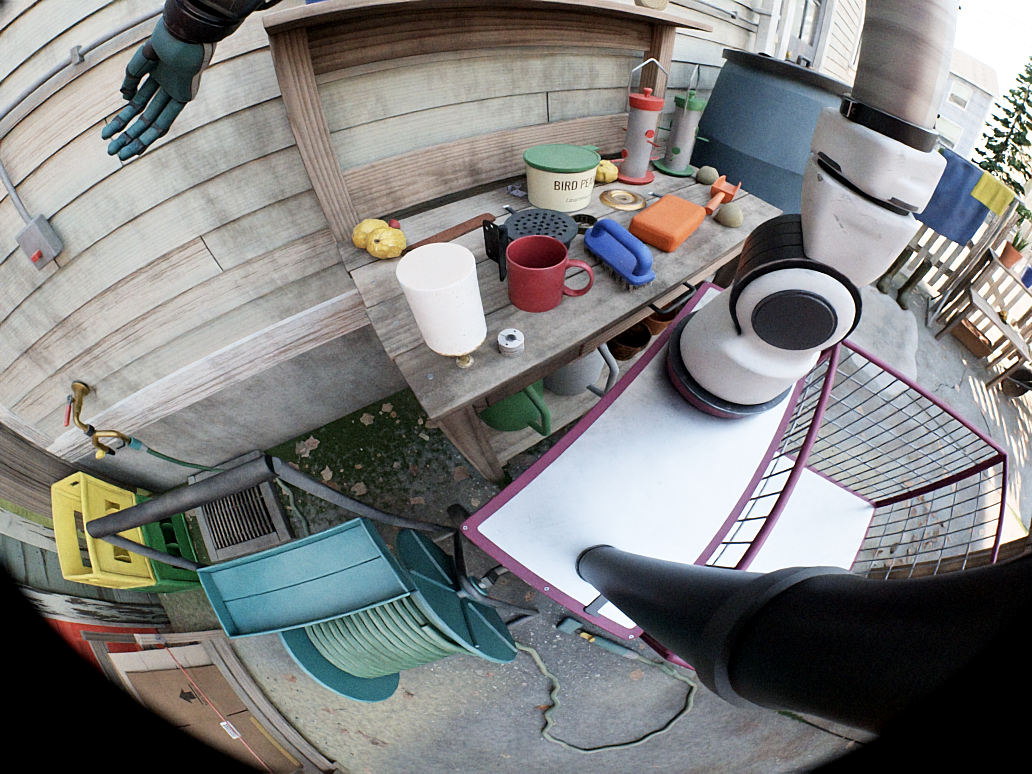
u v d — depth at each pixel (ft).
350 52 1.384
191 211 1.502
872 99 0.409
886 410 3.481
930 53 0.233
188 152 1.280
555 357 1.493
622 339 3.762
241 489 0.728
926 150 0.376
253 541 2.142
